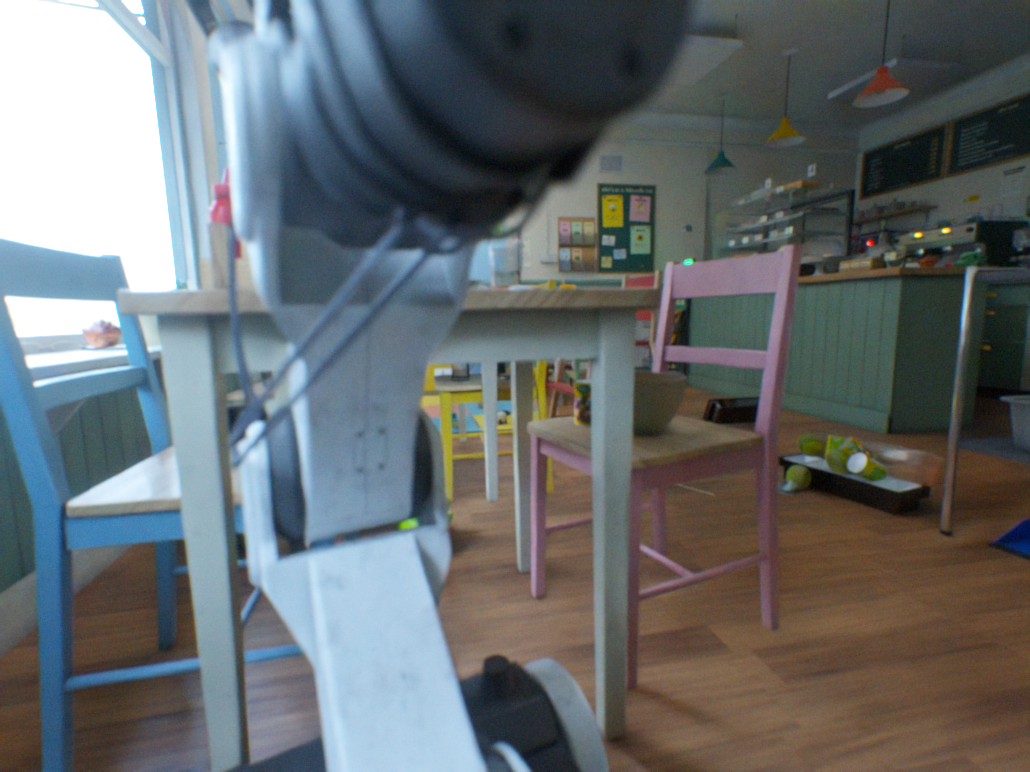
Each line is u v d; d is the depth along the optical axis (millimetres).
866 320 3051
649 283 2504
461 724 436
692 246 5367
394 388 462
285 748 876
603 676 858
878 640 1132
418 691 443
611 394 787
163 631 1140
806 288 3480
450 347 736
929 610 1242
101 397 1565
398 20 155
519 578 1411
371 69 178
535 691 694
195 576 686
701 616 1224
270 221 318
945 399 3001
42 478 744
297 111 259
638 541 963
